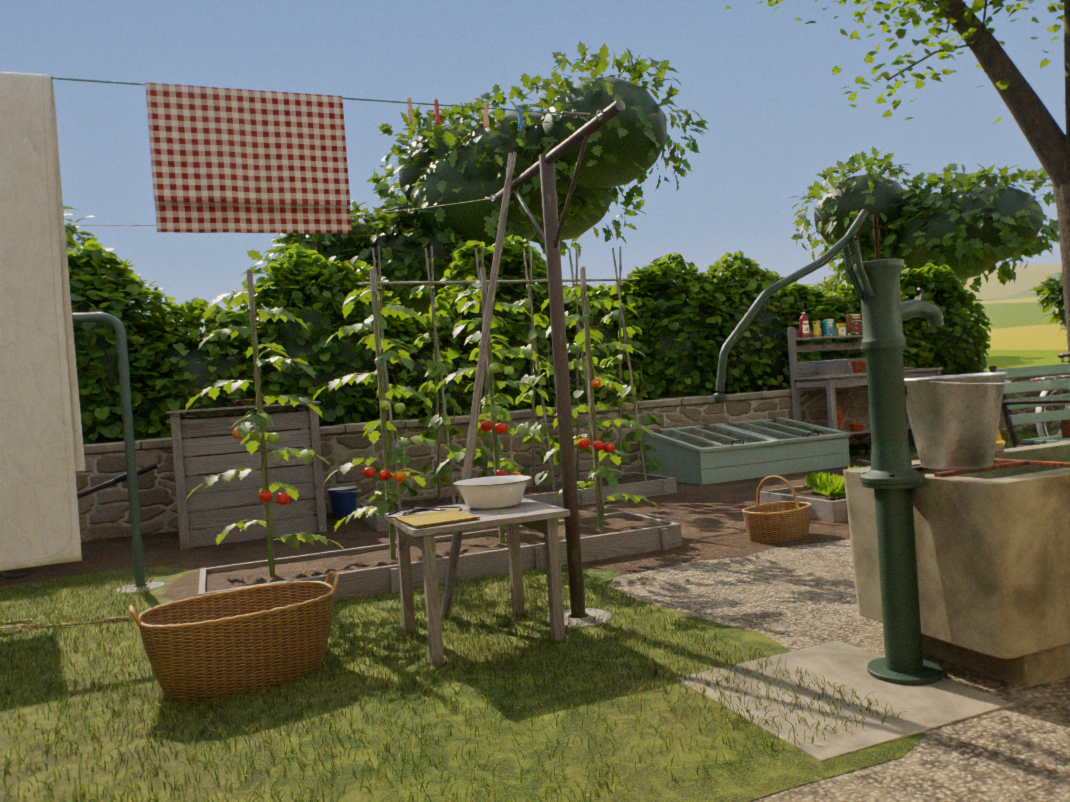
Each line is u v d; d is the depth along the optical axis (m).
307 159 2.224
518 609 3.206
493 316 6.156
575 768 1.876
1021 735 1.888
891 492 2.261
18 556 1.952
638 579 3.667
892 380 2.252
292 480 5.672
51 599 4.052
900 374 2.259
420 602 3.520
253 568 4.068
